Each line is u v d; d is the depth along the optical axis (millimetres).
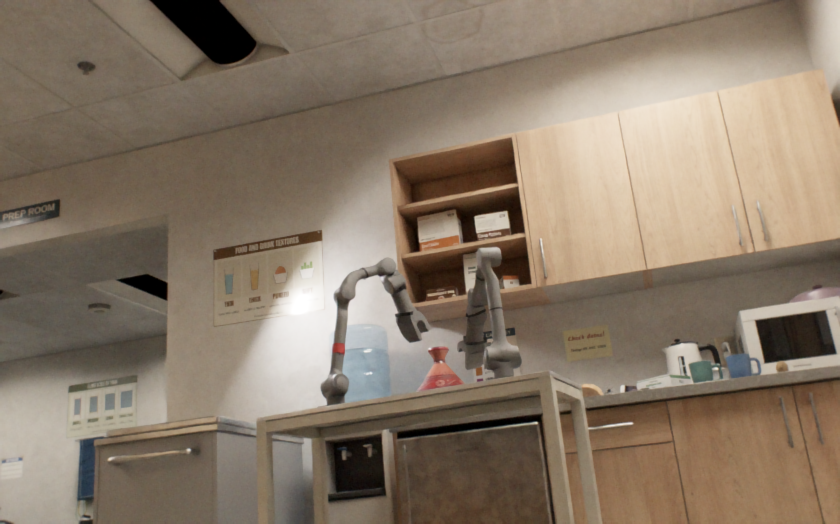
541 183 3523
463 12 3654
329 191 4187
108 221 4538
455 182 3962
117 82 3951
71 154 4612
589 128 3533
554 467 2331
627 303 3589
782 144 3275
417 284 3816
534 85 4027
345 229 4097
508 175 3893
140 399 8516
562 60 4022
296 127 4359
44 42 3596
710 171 3327
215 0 3546
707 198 3299
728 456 2769
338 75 4068
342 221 4115
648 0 3697
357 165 4184
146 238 5947
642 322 3547
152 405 8454
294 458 3645
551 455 2343
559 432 2363
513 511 2880
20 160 4626
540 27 3825
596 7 3713
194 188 4435
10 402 8974
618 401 2885
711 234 3253
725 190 3287
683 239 3279
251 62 3896
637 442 2866
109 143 4528
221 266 4241
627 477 2842
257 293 4134
